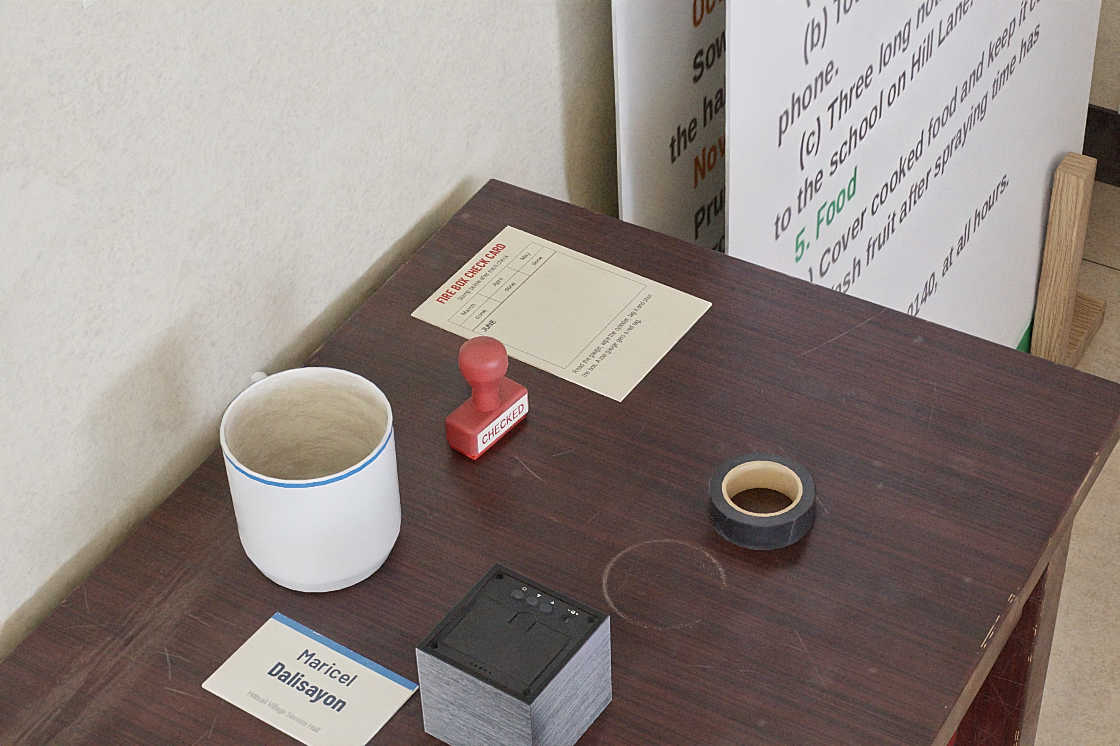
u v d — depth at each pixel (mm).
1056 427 1197
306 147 1223
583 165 1546
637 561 1131
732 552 1133
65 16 1007
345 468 1165
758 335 1264
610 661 1042
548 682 992
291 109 1197
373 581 1126
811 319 1273
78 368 1102
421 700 1034
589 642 1012
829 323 1270
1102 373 2375
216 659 1089
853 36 1560
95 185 1067
